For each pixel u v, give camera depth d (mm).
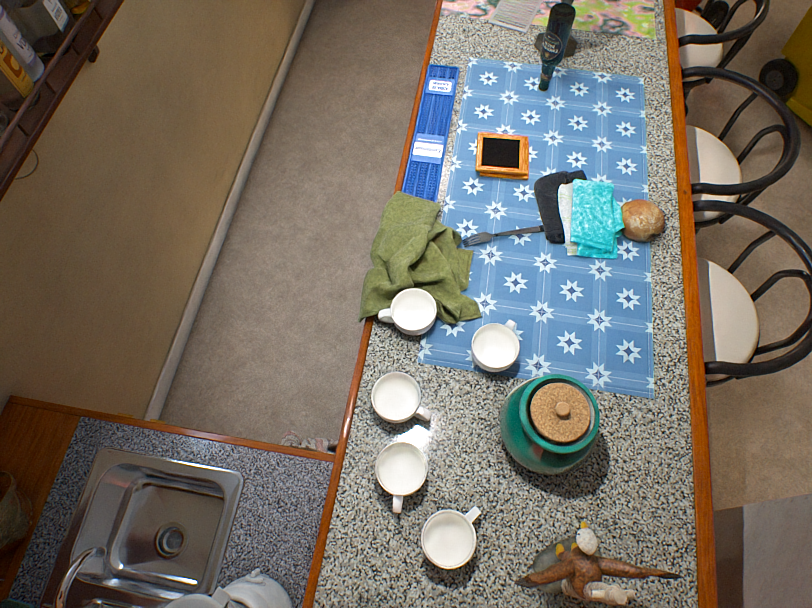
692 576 930
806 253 1283
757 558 1459
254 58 2540
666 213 1264
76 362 1614
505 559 947
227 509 1244
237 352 2242
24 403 1359
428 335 1134
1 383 1340
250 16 2428
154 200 1903
